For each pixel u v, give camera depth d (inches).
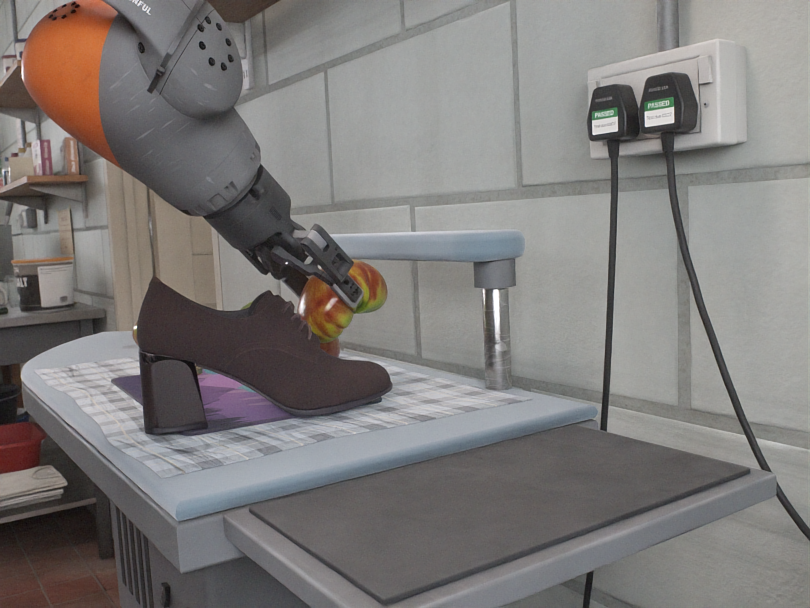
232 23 58.39
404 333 45.88
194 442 26.87
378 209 46.93
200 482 22.67
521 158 36.55
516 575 17.11
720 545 29.48
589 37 32.40
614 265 29.57
